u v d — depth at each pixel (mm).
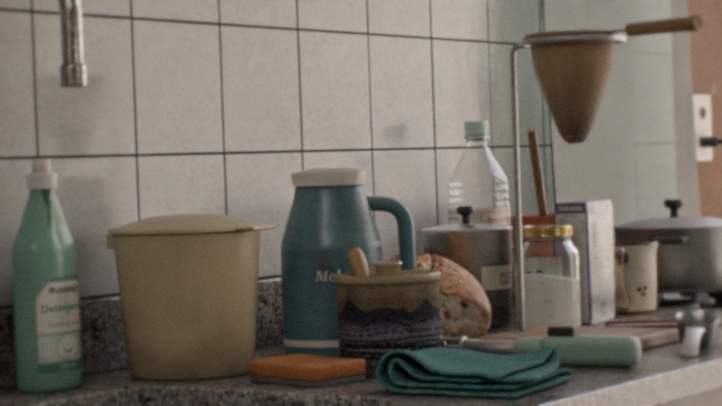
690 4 3234
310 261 1954
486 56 2648
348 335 1849
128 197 2022
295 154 2271
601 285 2340
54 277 1797
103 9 1994
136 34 2037
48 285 1791
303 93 2287
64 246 1811
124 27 2021
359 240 1961
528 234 2251
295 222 1975
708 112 3265
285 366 1787
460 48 2590
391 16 2450
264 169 2220
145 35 2049
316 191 1968
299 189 1983
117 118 2009
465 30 2602
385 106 2435
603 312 2345
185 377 1859
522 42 2030
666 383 1777
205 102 2132
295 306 1968
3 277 1866
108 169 1996
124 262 1878
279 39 2249
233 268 1869
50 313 1792
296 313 1968
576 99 2018
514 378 1642
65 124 1943
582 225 2298
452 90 2571
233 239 1866
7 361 1850
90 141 1974
